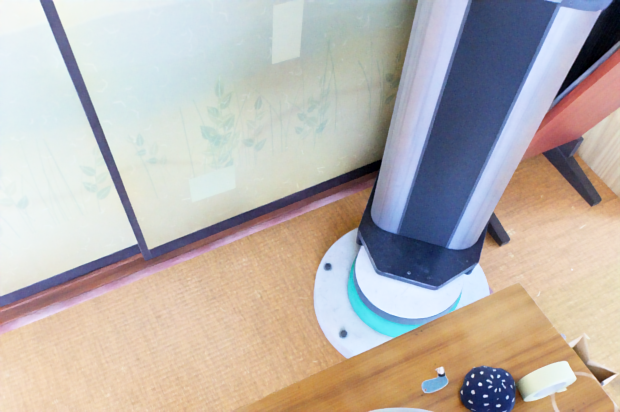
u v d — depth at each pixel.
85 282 1.478
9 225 1.233
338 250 1.446
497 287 1.446
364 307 1.311
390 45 1.239
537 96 0.910
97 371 1.366
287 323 1.412
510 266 1.473
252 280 1.468
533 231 1.519
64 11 0.878
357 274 1.302
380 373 0.584
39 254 1.350
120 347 1.393
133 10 0.924
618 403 1.307
